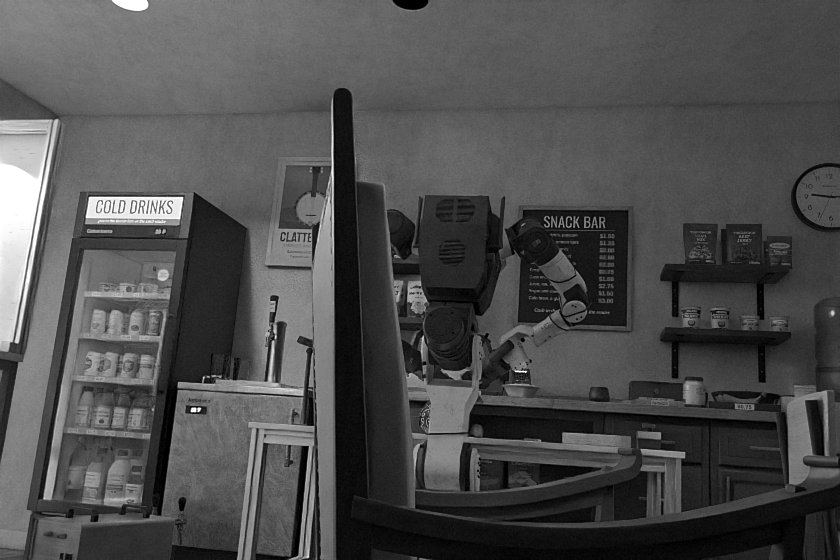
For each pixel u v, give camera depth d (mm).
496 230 2442
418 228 2466
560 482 1398
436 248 2346
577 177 3949
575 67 3624
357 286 855
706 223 3772
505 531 839
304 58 3725
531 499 1363
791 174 3742
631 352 3711
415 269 3886
